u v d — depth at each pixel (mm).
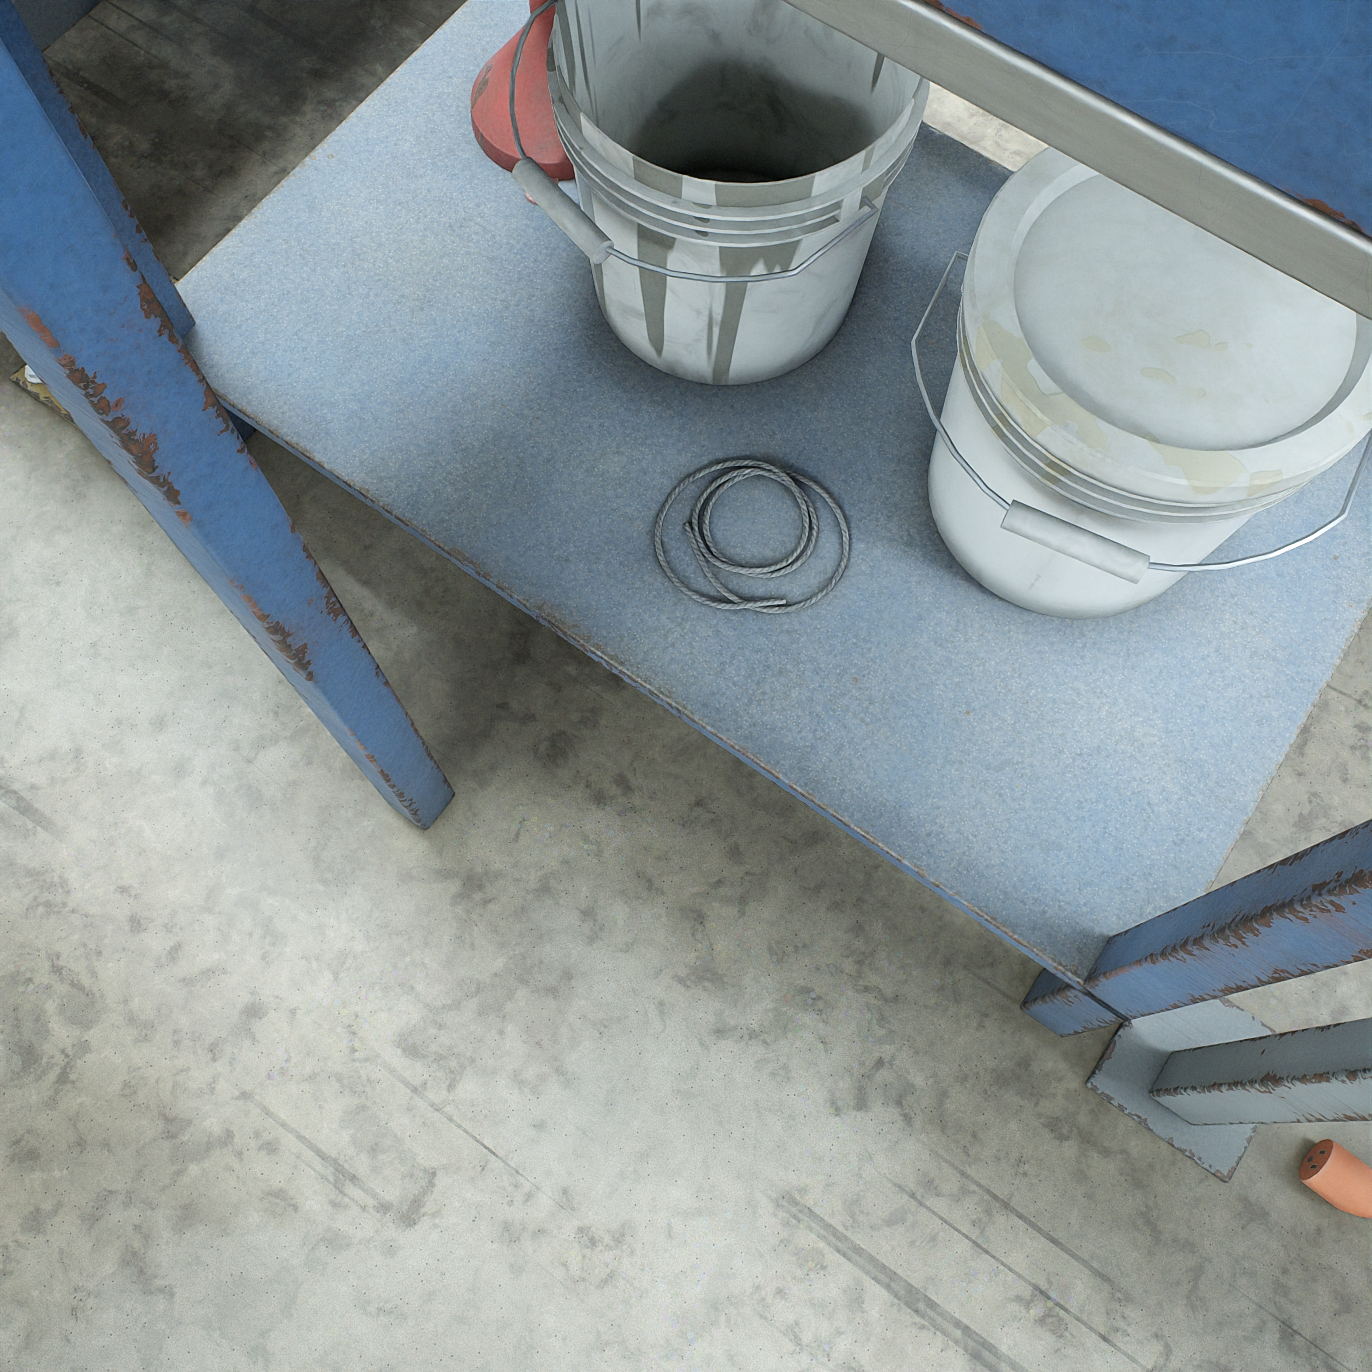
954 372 830
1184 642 913
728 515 943
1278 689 901
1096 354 720
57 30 1031
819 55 918
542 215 1033
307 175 1044
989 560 884
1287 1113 784
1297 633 916
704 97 976
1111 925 844
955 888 851
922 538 938
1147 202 757
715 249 814
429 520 939
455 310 1001
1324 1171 909
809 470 956
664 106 971
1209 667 906
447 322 997
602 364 986
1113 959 793
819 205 775
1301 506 951
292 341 990
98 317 406
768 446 963
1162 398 711
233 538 544
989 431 773
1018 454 747
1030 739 887
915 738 886
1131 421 706
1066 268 740
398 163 1049
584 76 876
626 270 882
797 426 969
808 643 909
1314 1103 739
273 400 972
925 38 302
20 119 341
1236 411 709
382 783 906
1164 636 914
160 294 943
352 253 1018
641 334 948
